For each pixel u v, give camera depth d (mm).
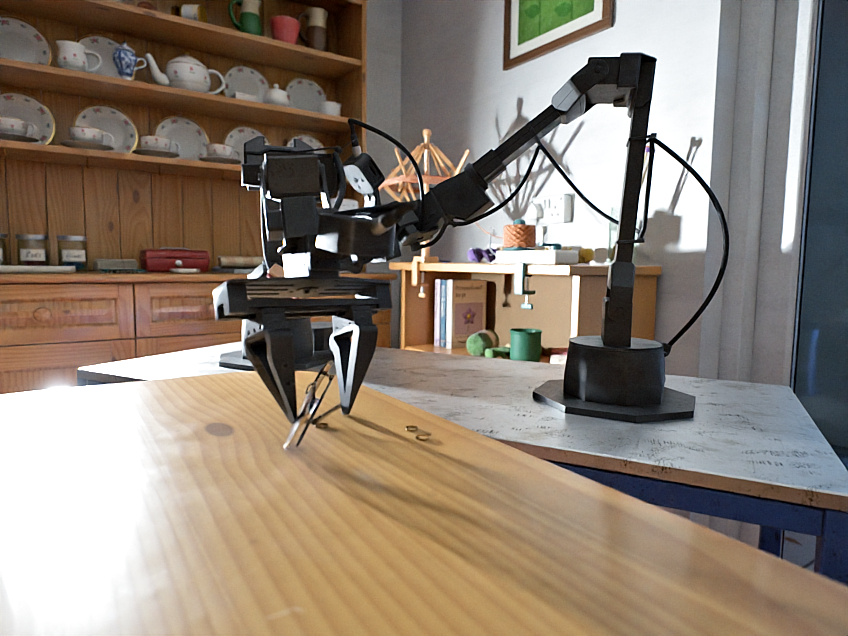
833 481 482
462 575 270
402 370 949
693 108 1348
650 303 1412
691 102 1351
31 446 444
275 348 421
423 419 538
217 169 1828
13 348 1397
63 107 1744
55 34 1717
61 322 1455
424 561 282
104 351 1510
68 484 371
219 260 1816
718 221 1358
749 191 1334
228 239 2060
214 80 1987
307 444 459
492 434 602
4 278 1359
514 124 1868
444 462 423
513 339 1502
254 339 441
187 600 247
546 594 255
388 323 2016
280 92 1950
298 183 479
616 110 1530
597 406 691
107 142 1802
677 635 228
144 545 293
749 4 1315
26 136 1548
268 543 298
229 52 1954
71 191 1774
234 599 248
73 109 1759
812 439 599
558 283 1688
